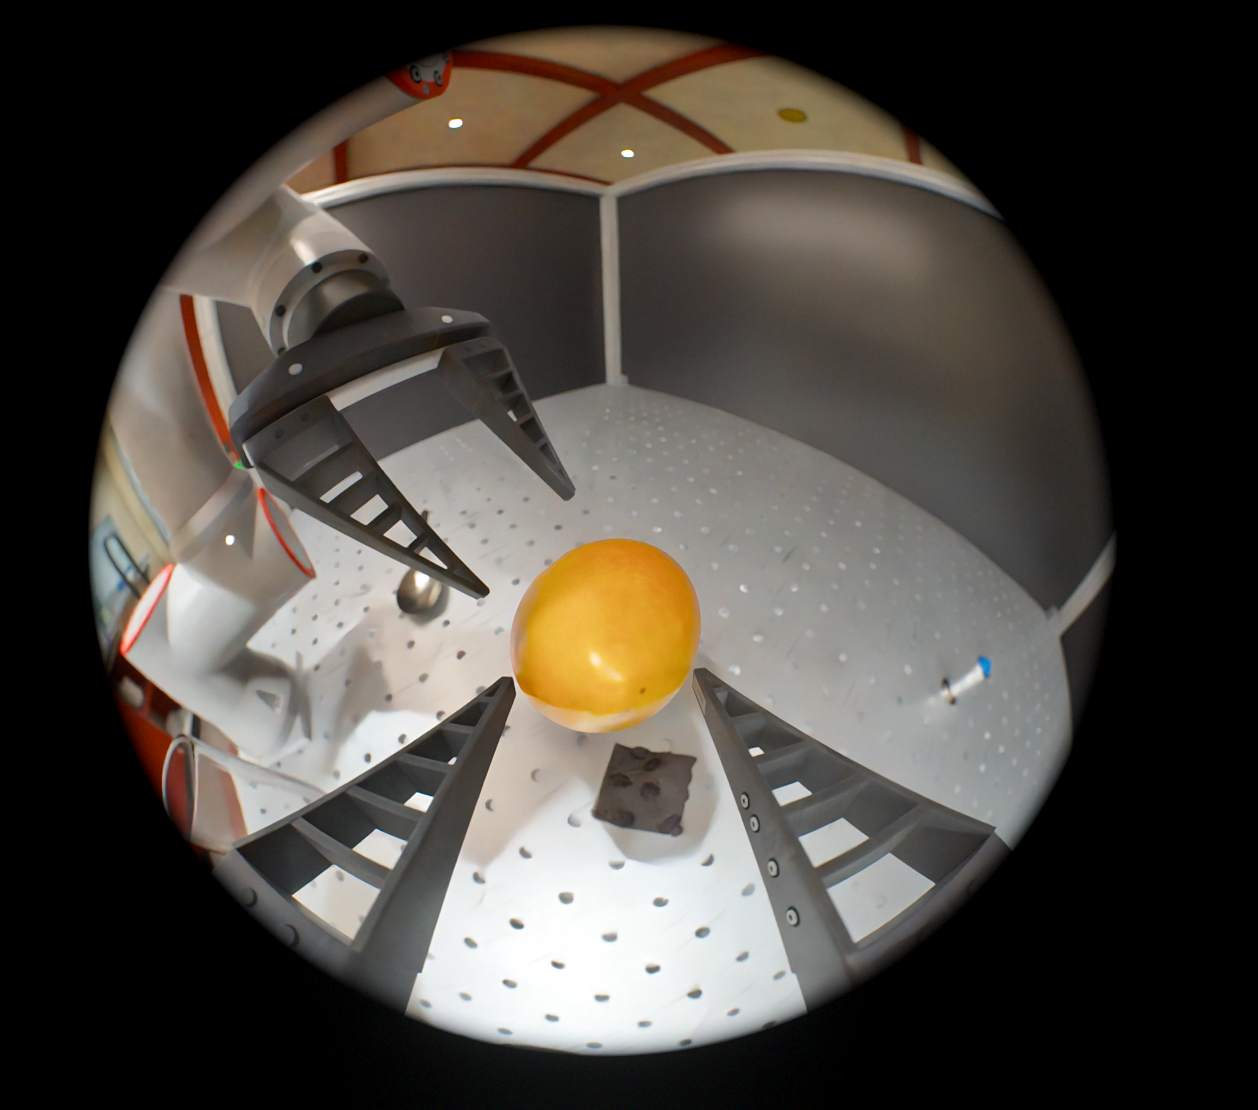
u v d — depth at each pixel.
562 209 0.576
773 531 0.424
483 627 0.319
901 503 0.485
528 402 0.149
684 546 0.414
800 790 0.168
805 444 0.684
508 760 0.212
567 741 0.228
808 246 0.371
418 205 0.349
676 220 0.548
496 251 0.573
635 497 0.498
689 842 0.153
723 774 0.195
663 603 0.076
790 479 0.543
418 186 0.303
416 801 0.169
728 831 0.155
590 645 0.063
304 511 0.074
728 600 0.336
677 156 1.100
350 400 0.092
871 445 0.530
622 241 0.714
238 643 0.132
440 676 0.271
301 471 0.540
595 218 0.652
